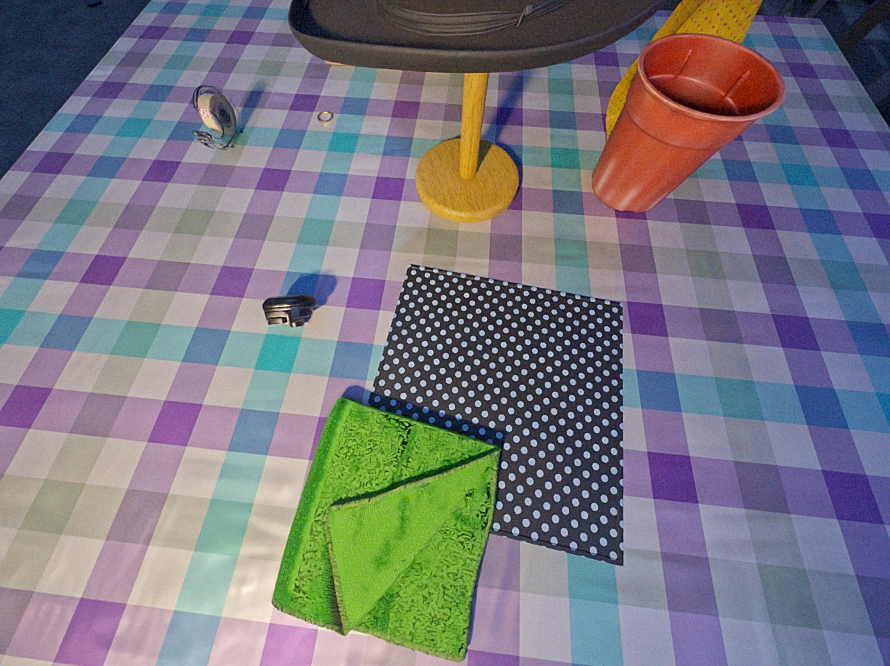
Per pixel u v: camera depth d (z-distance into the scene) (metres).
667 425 0.343
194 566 0.296
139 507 0.314
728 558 0.297
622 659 0.270
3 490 0.320
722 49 0.349
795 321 0.389
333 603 0.272
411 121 0.527
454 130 0.518
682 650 0.273
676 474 0.325
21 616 0.282
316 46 0.223
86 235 0.440
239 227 0.444
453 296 0.401
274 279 0.413
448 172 0.456
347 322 0.389
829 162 0.490
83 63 1.995
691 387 0.358
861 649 0.273
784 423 0.343
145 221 0.449
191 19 0.643
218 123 0.471
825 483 0.321
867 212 0.453
